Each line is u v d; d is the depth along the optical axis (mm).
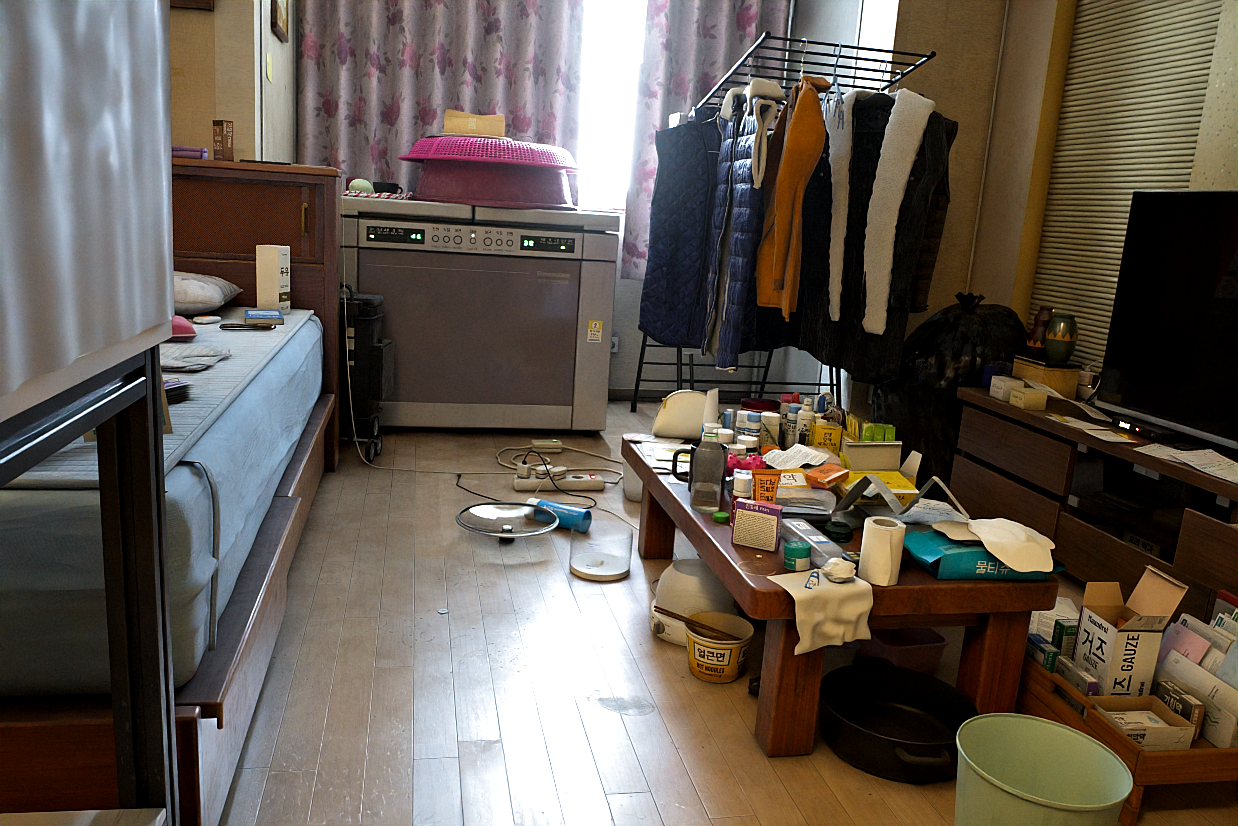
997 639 1648
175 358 1905
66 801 1109
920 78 3391
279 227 2896
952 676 1950
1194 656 1674
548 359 3659
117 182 762
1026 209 3279
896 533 1534
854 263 3191
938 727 1732
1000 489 2789
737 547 1688
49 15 626
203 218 2844
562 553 2497
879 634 2106
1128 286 2502
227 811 1368
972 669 1685
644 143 4255
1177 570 1992
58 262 644
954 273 3595
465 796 1445
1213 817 1514
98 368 753
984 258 3520
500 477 3152
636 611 2165
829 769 1584
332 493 2860
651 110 4209
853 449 2136
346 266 3417
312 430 2523
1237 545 1846
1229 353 2182
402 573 2289
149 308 860
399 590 2189
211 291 2518
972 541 1621
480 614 2092
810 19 4074
